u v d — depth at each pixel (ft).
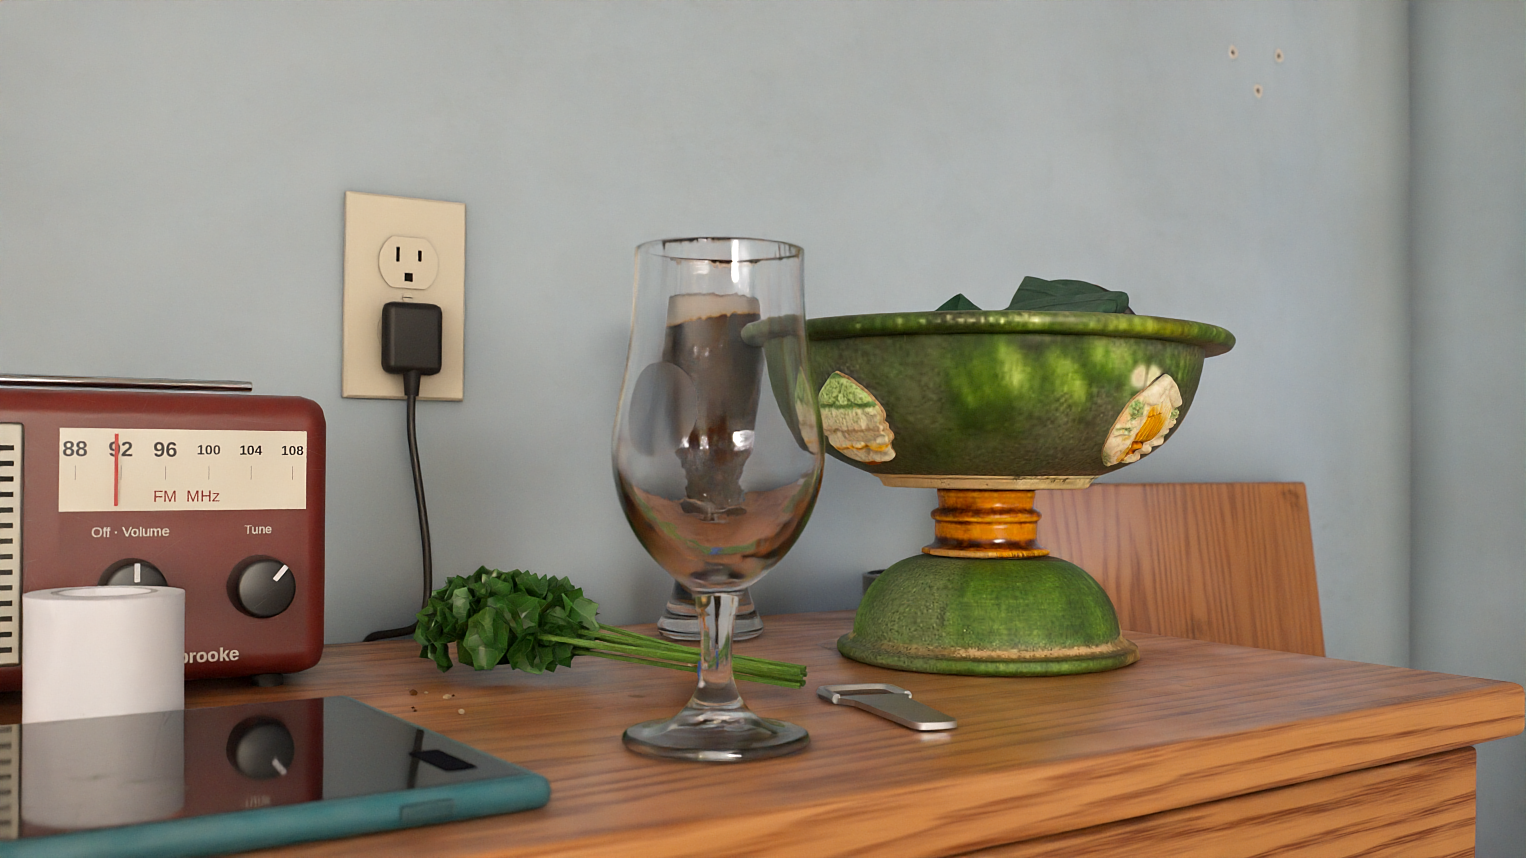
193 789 1.279
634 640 2.084
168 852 1.153
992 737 1.729
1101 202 3.706
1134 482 3.768
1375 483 4.388
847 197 3.240
